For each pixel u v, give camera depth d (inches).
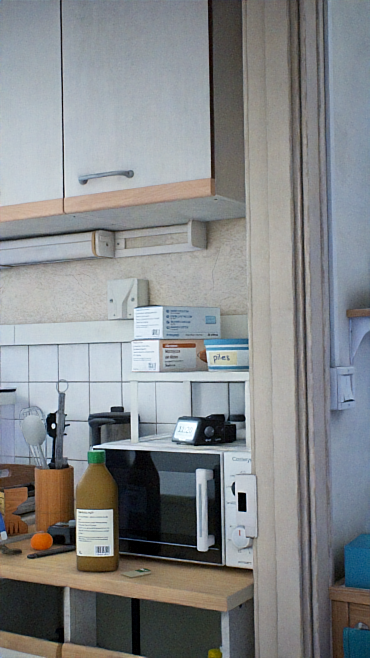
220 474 71.54
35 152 82.93
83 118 80.04
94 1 79.62
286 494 62.43
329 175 67.74
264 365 64.07
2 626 87.64
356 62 74.98
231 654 65.40
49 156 82.04
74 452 96.25
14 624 89.18
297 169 63.01
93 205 79.18
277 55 63.44
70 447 96.56
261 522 63.97
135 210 81.03
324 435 64.09
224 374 74.44
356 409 72.25
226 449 72.68
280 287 62.97
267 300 64.04
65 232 94.56
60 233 95.27
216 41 74.52
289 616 62.15
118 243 93.58
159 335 78.67
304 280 62.99
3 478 92.27
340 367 66.95
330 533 63.94
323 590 62.90
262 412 64.09
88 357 95.56
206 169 73.24
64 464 89.96
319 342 63.83
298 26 63.61
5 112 84.98
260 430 64.14
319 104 64.93
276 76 63.45
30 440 88.67
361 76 76.04
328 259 67.72
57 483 88.61
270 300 63.38
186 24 74.52
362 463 73.10
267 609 63.60
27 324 99.46
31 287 100.28
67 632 72.99
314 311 63.17
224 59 75.73
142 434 91.67
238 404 85.89
